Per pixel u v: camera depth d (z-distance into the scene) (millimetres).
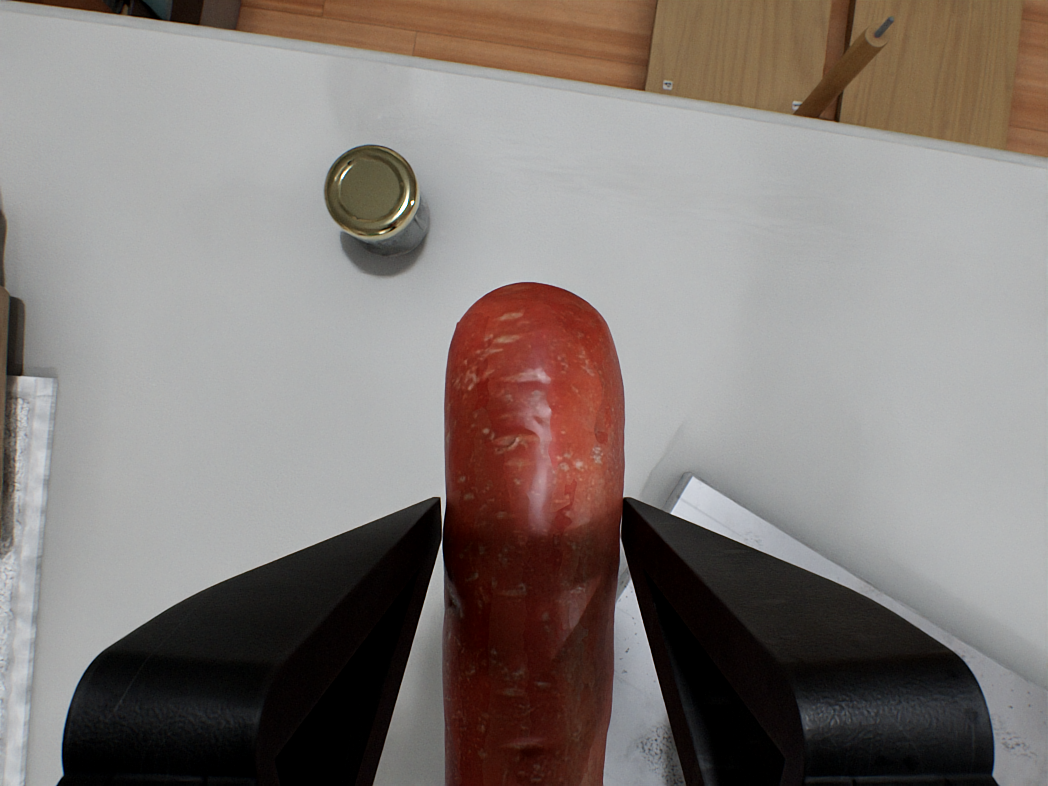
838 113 1116
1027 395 378
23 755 362
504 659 120
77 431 372
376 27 1140
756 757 99
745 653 80
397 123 381
